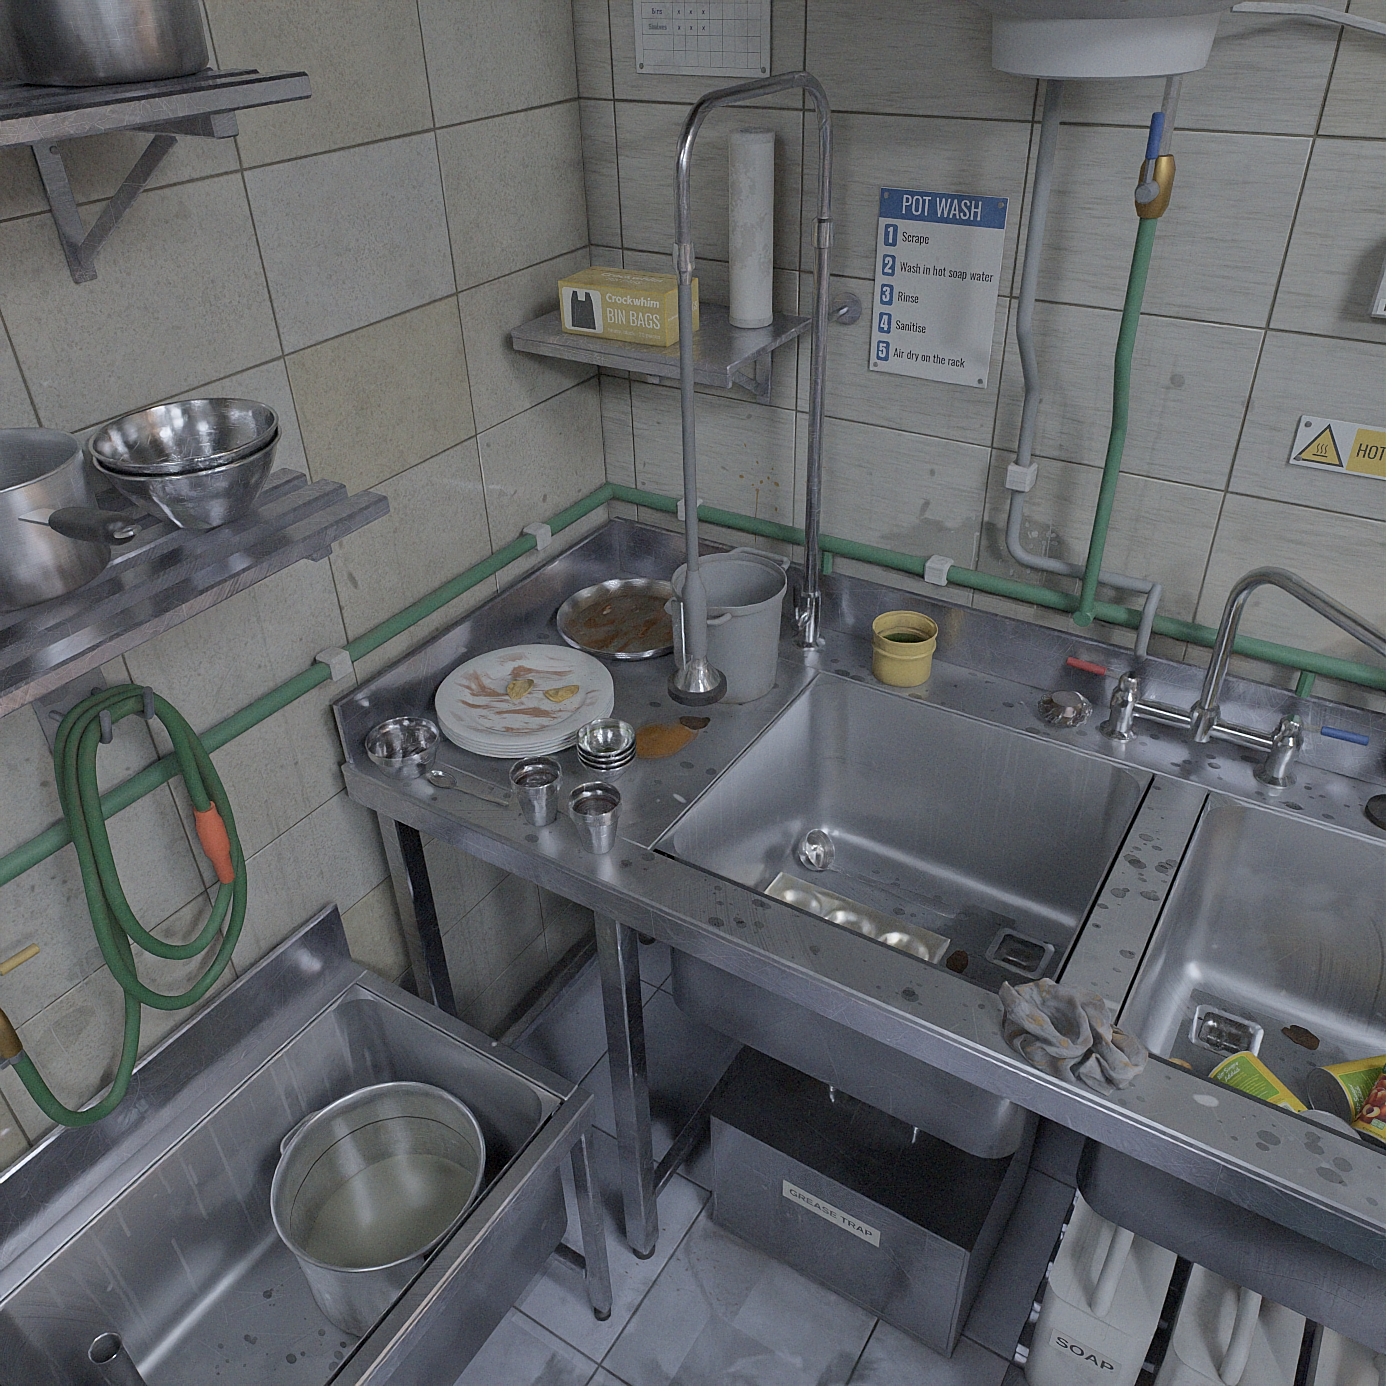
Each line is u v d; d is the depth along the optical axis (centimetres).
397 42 136.2
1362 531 137.2
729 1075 201.7
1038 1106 115.1
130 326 118.0
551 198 166.6
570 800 139.6
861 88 143.7
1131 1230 127.9
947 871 177.7
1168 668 155.4
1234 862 150.4
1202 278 133.3
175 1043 146.3
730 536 190.0
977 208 142.7
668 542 193.4
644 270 173.9
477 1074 159.6
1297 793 146.8
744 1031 149.8
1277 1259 118.1
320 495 116.4
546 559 190.2
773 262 161.7
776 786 169.9
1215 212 129.3
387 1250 159.8
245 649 142.3
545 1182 152.3
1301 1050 149.9
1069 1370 148.5
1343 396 131.3
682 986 152.7
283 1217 149.9
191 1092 151.1
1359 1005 150.6
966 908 173.0
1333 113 119.2
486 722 160.6
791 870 180.3
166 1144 146.8
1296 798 146.0
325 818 162.8
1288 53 118.8
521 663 171.9
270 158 126.2
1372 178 120.0
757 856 171.1
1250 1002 156.4
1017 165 138.2
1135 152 130.7
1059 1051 109.8
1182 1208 121.9
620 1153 173.8
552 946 228.0
